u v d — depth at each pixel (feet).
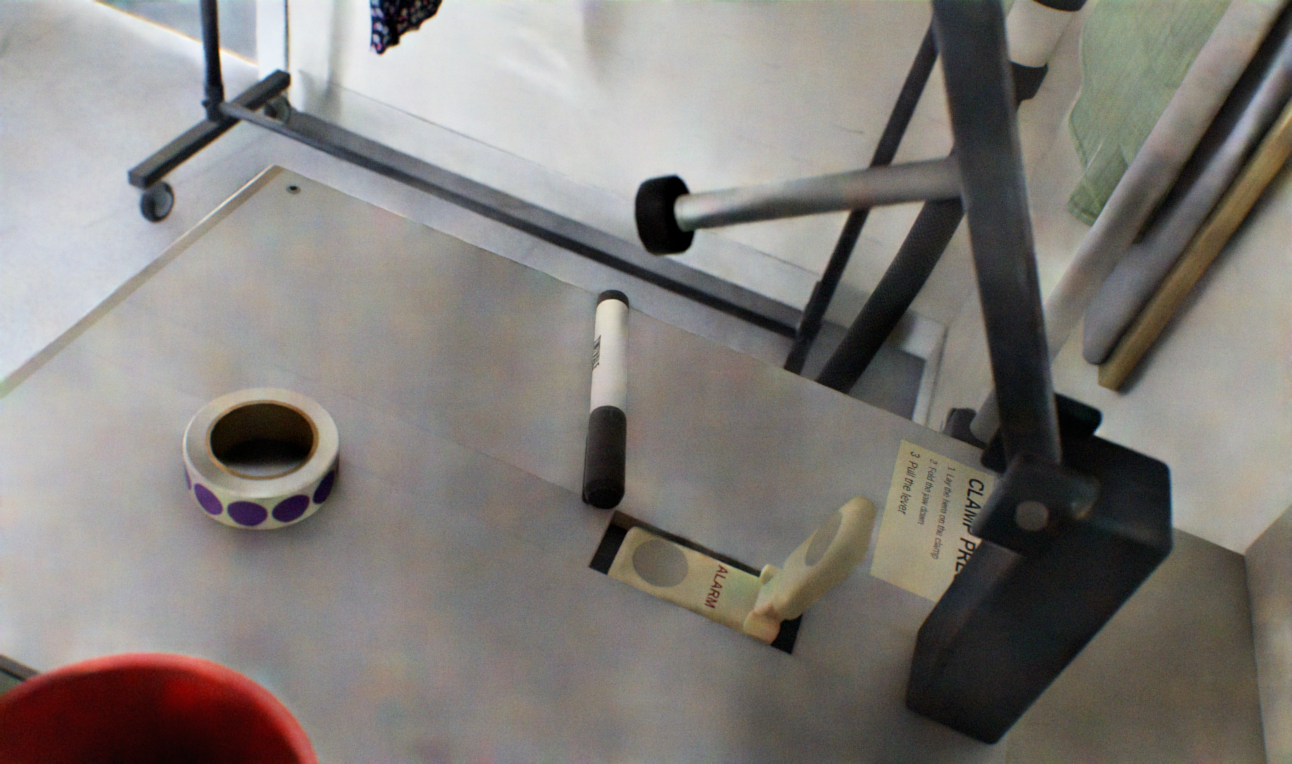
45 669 1.231
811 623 1.510
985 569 1.310
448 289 1.842
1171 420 2.632
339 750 1.238
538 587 1.454
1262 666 1.679
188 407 1.541
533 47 6.558
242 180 6.752
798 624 1.545
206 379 1.585
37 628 1.263
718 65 6.234
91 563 1.336
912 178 1.032
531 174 7.103
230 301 1.709
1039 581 1.216
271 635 1.320
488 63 6.730
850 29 5.856
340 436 1.564
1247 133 2.520
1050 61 5.614
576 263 6.890
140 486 1.431
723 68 6.235
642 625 1.447
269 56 7.189
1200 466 2.366
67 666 0.969
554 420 1.679
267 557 1.396
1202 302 2.743
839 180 1.065
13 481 1.394
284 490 1.387
